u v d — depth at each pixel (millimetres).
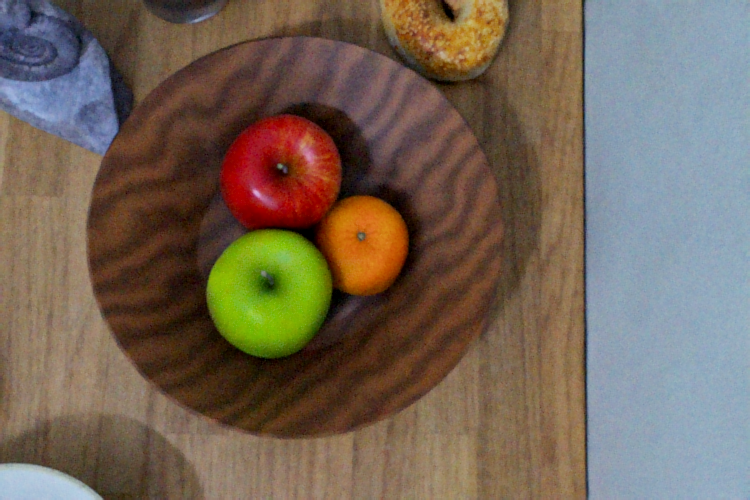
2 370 677
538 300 702
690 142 508
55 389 675
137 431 672
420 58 709
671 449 516
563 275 706
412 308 665
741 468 427
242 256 614
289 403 628
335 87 675
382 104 673
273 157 633
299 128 634
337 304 685
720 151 466
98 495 598
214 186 690
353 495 669
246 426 606
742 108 443
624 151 629
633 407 586
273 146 630
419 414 682
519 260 707
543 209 715
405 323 661
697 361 484
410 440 678
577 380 691
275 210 627
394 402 615
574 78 737
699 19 503
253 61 663
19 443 667
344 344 672
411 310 664
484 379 689
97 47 677
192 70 653
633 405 586
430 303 657
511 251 708
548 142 726
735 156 448
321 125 690
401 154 681
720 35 473
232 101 672
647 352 563
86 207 702
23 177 705
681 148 521
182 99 657
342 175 702
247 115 680
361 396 627
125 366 680
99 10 733
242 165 626
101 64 680
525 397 687
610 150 662
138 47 728
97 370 679
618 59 653
